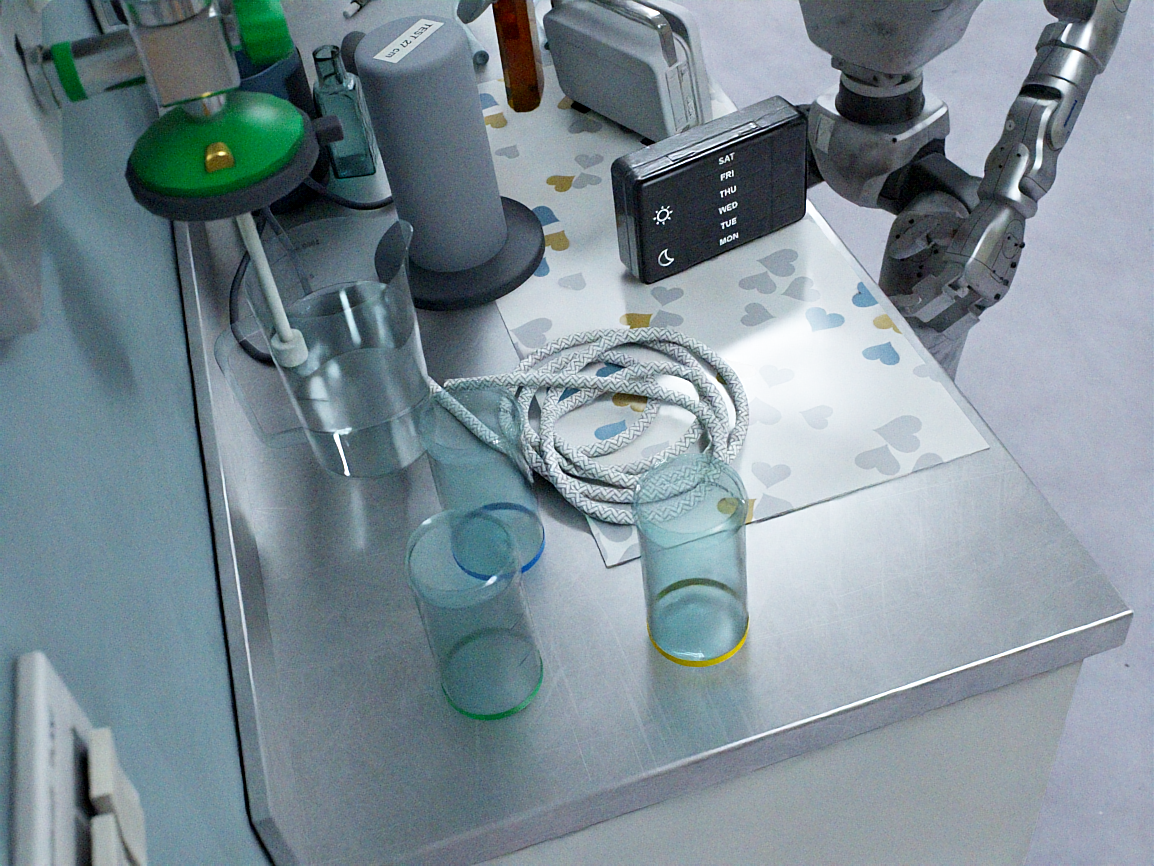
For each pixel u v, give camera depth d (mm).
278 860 680
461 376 993
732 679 773
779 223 1060
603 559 850
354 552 878
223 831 594
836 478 875
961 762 860
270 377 1017
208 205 504
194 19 478
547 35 1202
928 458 878
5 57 455
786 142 1010
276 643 831
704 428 915
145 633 555
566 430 936
